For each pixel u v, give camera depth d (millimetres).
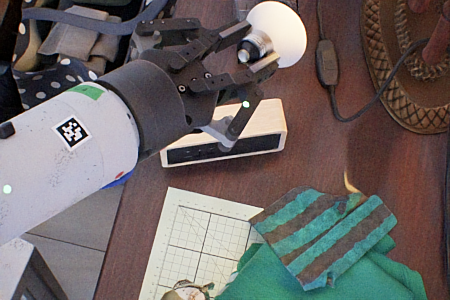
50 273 1404
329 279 1149
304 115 1247
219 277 1174
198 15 1291
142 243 1189
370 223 1181
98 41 1467
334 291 1158
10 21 1630
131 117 764
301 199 1190
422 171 1225
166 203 1203
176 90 785
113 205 1798
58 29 1503
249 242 1188
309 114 1248
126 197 1208
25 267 1261
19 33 1468
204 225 1194
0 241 701
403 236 1197
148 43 840
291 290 1158
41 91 1524
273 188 1214
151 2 1441
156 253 1182
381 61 1251
